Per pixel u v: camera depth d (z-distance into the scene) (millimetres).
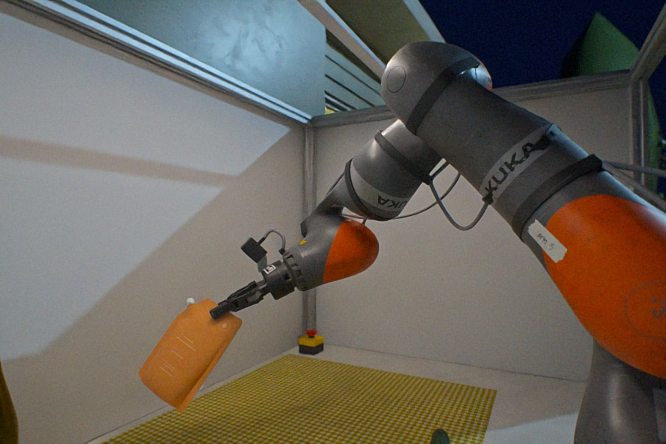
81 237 812
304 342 1429
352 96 2516
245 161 1271
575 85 1141
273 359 1365
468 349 1308
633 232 395
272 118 1400
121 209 892
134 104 922
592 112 1154
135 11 1036
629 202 421
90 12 790
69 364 788
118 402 880
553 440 829
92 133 834
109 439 827
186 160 1058
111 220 871
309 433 862
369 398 1045
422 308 1384
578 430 492
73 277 797
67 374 784
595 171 463
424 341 1378
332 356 1400
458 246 1330
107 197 863
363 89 2634
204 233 1114
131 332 911
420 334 1385
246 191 1275
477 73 596
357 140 1513
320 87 1823
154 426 886
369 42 2707
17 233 710
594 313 411
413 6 2357
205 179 1119
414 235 1402
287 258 818
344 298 1528
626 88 1115
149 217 957
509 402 1019
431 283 1370
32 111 732
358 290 1500
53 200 765
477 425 896
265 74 1490
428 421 917
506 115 518
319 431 870
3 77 690
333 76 2288
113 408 869
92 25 794
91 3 938
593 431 464
